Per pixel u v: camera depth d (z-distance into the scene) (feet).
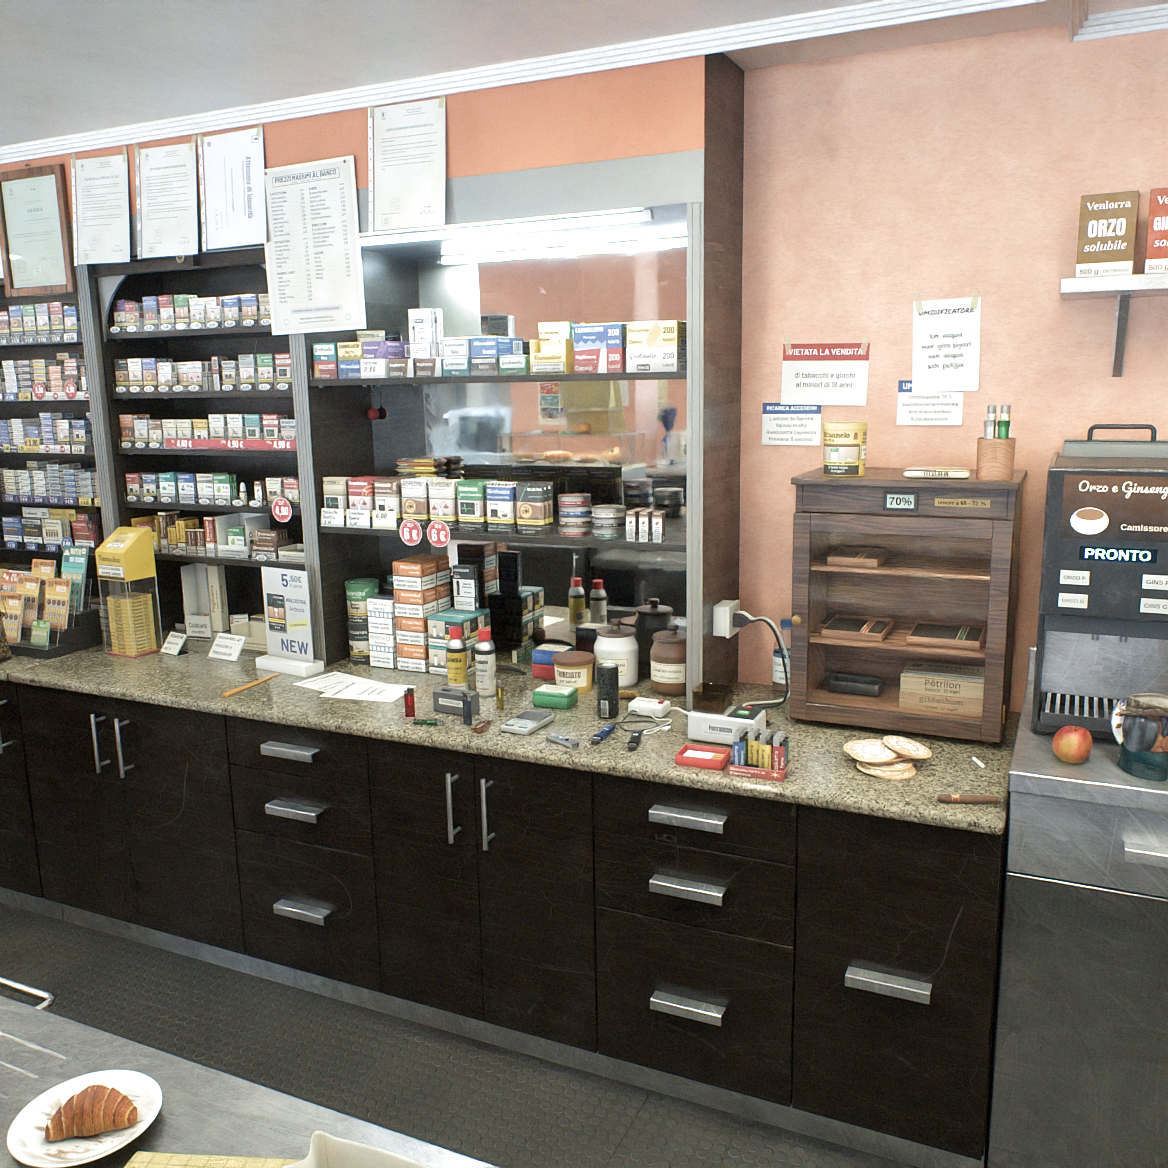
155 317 10.340
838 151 8.103
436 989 8.477
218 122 9.281
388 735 8.109
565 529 8.727
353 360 9.306
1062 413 7.766
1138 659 6.968
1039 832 6.391
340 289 9.083
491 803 7.908
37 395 11.209
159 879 9.678
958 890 6.503
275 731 8.721
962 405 8.050
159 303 10.285
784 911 7.035
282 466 10.953
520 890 7.939
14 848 10.526
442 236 8.742
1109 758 6.501
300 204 9.101
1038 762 6.458
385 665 9.840
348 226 8.932
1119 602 6.514
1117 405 7.604
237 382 10.070
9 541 11.836
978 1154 6.759
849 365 8.352
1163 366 7.437
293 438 9.878
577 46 7.613
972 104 7.652
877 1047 6.925
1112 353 7.543
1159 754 6.106
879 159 7.988
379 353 9.180
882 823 6.634
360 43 7.452
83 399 10.927
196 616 11.091
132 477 10.869
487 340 8.704
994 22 7.265
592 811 7.548
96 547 11.255
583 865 7.655
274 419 9.934
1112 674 7.052
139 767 9.517
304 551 9.820
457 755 7.963
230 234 9.435
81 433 11.079
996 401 7.944
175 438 10.514
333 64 7.930
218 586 10.920
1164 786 6.050
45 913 10.823
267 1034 8.775
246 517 10.756
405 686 9.242
